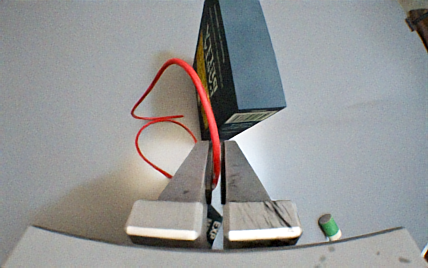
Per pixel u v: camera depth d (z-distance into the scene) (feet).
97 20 0.977
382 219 1.180
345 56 1.290
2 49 0.830
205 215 0.234
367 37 1.403
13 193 0.771
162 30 1.042
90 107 0.918
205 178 0.244
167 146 0.970
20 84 0.844
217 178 0.326
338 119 1.188
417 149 1.371
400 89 1.411
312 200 1.078
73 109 0.899
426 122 1.468
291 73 1.159
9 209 0.752
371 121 1.257
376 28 1.470
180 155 0.976
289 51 1.182
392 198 1.225
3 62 0.827
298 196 1.064
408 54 1.558
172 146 0.974
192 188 0.206
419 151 1.376
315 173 1.103
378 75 1.354
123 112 0.949
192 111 1.014
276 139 1.080
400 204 1.241
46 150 0.844
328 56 1.249
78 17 0.956
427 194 1.351
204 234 0.181
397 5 1.716
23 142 0.818
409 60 1.542
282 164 1.069
